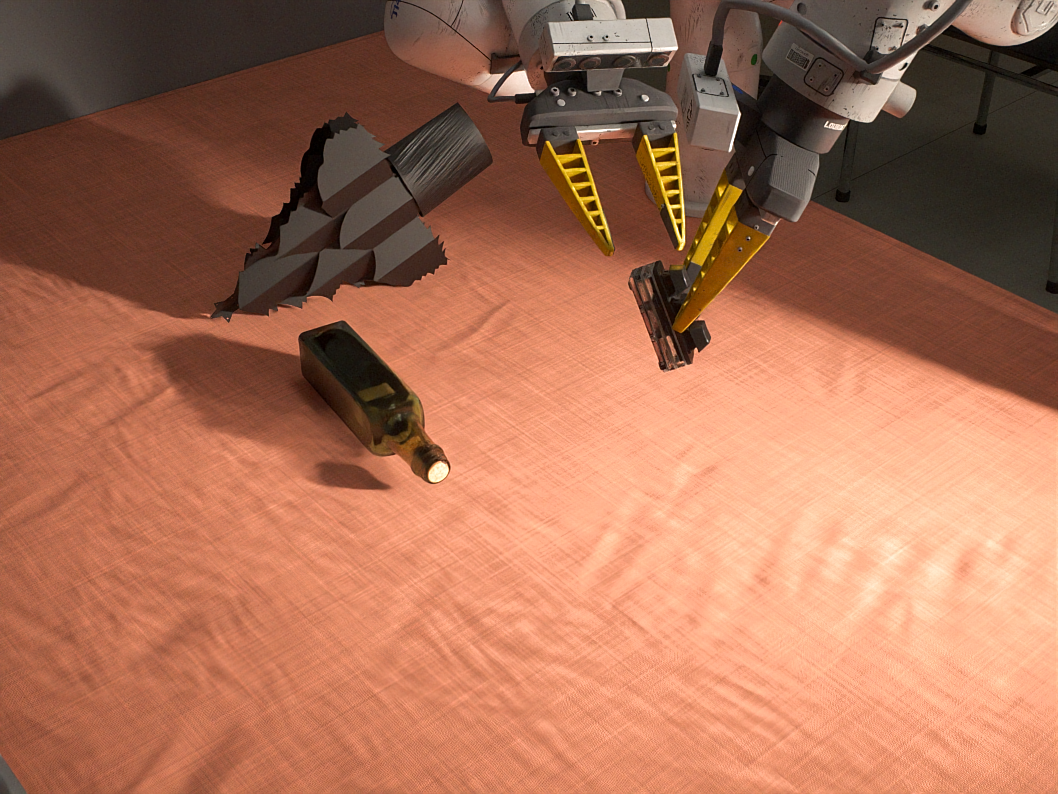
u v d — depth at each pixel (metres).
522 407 1.181
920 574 1.010
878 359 1.241
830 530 1.051
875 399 1.191
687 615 0.976
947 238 2.944
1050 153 3.290
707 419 1.167
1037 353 1.250
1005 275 2.818
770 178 0.786
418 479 1.101
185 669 0.933
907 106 0.803
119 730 0.889
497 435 1.148
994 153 3.288
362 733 0.888
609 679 0.927
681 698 0.913
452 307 1.313
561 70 0.936
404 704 0.908
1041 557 1.025
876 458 1.123
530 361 1.238
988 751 0.875
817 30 0.753
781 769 0.864
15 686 0.920
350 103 1.703
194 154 1.586
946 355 1.247
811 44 0.766
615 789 0.852
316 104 1.701
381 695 0.915
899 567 1.017
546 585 1.001
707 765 0.867
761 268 1.374
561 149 0.953
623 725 0.894
